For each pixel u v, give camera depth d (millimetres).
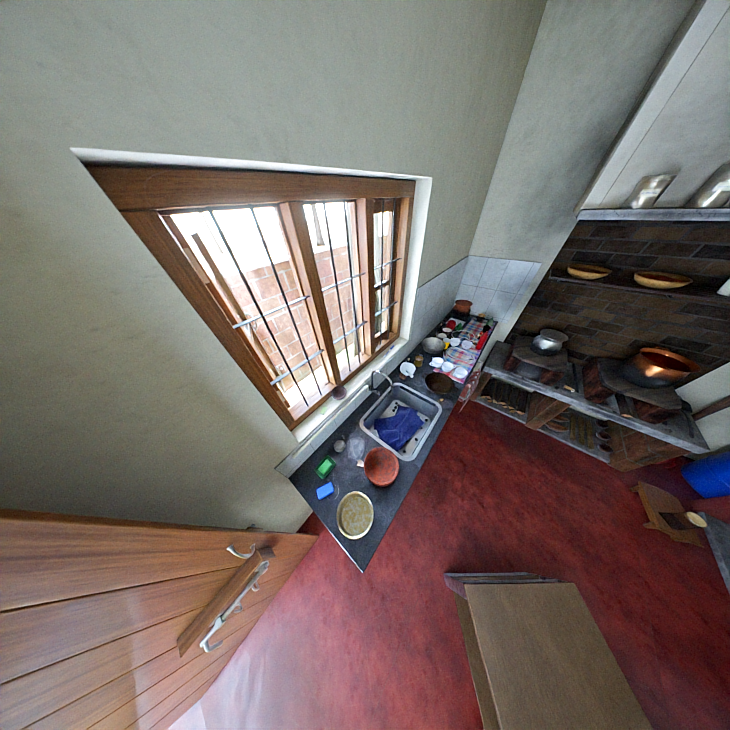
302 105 383
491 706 818
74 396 313
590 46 965
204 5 251
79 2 195
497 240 1680
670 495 1374
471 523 1425
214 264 683
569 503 1477
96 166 283
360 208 746
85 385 318
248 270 1496
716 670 919
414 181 888
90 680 386
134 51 229
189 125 286
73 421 324
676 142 710
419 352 1721
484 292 1988
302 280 695
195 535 448
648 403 1333
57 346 279
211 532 487
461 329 1954
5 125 194
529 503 1494
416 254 1107
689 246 1105
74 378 305
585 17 932
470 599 889
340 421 1183
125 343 334
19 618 255
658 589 1125
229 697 943
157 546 380
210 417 520
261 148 363
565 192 1291
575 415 1972
